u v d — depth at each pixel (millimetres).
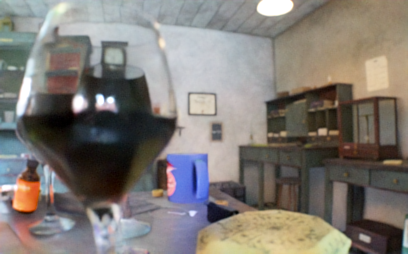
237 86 3235
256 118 3297
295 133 2692
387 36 1778
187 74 3048
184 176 504
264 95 3347
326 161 1900
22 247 220
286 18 2819
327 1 2386
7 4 2240
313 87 2437
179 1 2460
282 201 3231
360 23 2023
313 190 2660
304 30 2778
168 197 528
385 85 1820
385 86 1821
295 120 2686
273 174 3341
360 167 1580
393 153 1660
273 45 3426
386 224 1688
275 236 202
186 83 3040
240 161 3127
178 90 3008
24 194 379
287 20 2870
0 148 2391
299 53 2888
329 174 1881
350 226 1765
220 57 3183
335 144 2128
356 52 2089
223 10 2661
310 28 2676
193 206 481
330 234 199
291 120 2756
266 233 211
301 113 2586
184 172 504
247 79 3282
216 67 3162
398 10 1670
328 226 216
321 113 2388
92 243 292
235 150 3191
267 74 3375
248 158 2937
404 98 1667
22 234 302
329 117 2237
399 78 1701
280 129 3000
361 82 2052
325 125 2398
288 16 2767
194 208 467
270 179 3325
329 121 2235
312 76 2683
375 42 1890
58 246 275
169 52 2994
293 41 2990
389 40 1764
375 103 1624
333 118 2252
